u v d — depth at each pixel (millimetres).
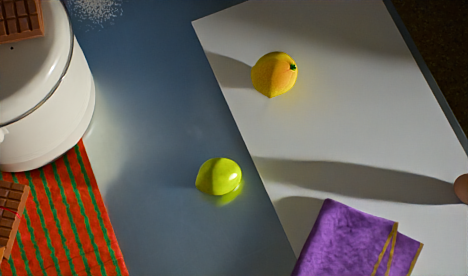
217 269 994
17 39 858
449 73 2036
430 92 1065
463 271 985
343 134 1048
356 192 1021
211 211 1019
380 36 1094
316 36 1096
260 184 1029
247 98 1067
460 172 1028
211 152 1045
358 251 988
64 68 895
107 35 1104
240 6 1113
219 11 1111
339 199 1018
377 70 1077
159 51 1095
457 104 2008
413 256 988
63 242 1004
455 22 2084
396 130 1048
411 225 1006
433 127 1049
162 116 1063
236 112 1060
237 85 1073
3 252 981
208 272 993
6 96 857
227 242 1005
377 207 1014
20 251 1001
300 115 1057
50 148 991
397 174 1028
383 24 1100
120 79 1082
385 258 987
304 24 1102
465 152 1039
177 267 995
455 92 2018
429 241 998
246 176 1033
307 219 1010
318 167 1033
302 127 1052
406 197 1018
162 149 1048
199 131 1055
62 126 971
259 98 1067
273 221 1013
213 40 1096
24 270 993
